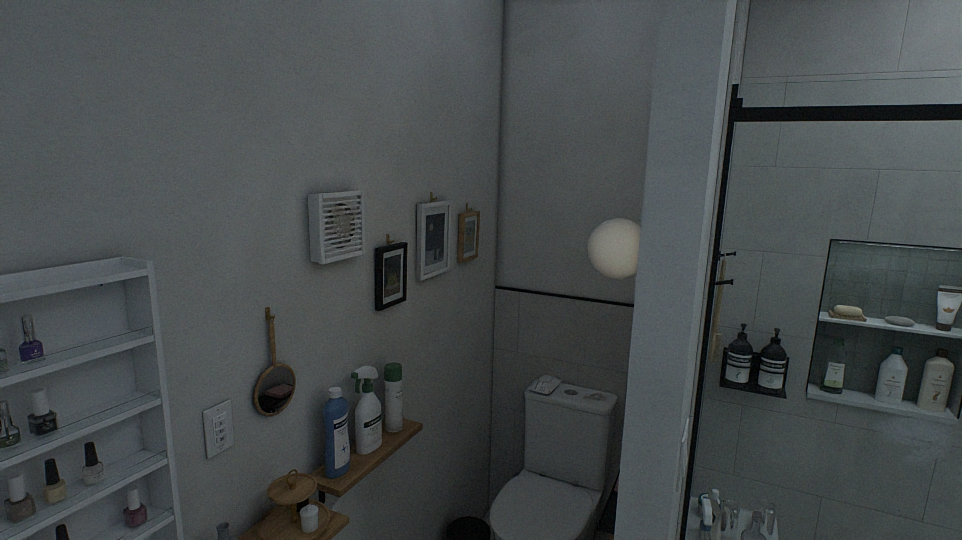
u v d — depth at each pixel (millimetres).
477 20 2090
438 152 1936
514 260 2484
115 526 998
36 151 838
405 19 1667
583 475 2314
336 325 1534
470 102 2113
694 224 903
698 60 856
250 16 1161
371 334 1691
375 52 1554
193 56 1054
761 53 1820
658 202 922
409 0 1675
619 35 2109
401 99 1695
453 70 1967
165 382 984
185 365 1114
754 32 1818
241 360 1243
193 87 1061
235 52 1138
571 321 2407
